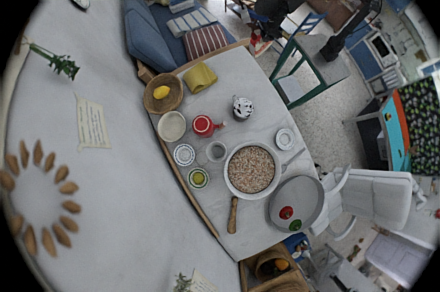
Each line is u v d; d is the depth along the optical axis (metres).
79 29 0.149
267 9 0.241
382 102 1.334
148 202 0.326
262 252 0.676
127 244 0.172
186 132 0.610
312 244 1.346
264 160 0.550
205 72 0.597
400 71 0.609
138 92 0.596
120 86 0.426
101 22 0.290
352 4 0.743
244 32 1.484
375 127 1.200
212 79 0.604
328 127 1.427
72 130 0.156
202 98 0.618
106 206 0.181
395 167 0.701
